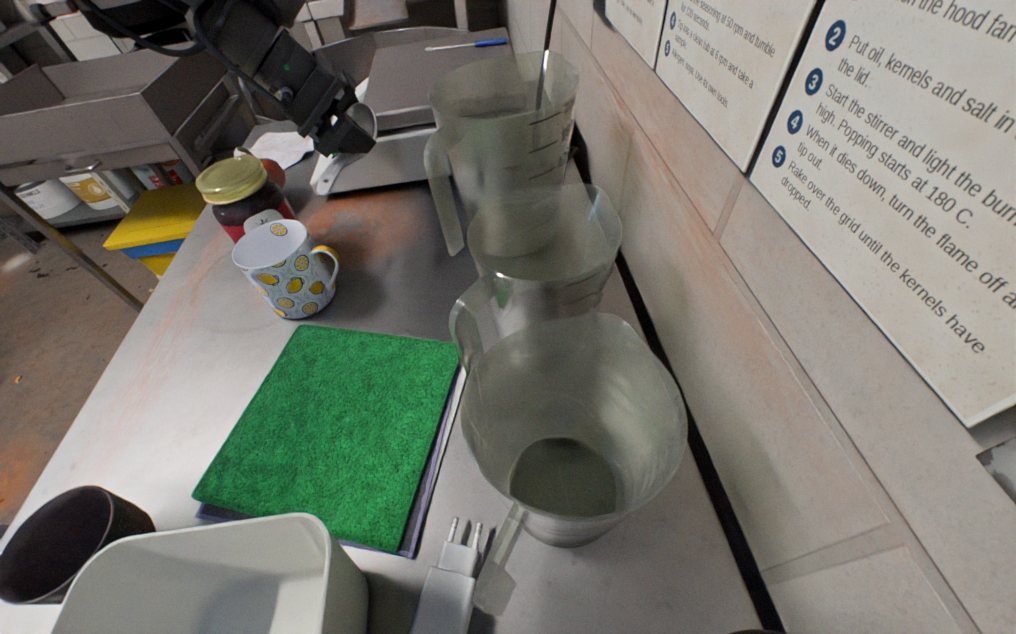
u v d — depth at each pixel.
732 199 0.276
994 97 0.114
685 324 0.373
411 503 0.326
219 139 2.358
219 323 0.495
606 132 0.530
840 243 0.171
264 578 0.306
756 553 0.304
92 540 0.326
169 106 1.250
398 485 0.336
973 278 0.124
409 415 0.374
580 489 0.324
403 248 0.540
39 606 0.320
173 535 0.242
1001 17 0.110
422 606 0.270
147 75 1.562
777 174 0.202
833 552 0.226
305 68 0.408
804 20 0.174
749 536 0.311
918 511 0.173
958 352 0.131
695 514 0.303
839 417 0.209
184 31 1.711
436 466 0.348
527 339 0.257
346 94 0.430
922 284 0.140
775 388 0.257
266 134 0.813
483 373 0.251
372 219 0.590
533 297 0.291
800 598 0.260
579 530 0.207
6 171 1.307
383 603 0.293
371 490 0.336
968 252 0.125
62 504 0.304
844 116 0.161
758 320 0.265
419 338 0.429
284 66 0.397
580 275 0.278
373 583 0.301
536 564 0.296
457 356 0.409
